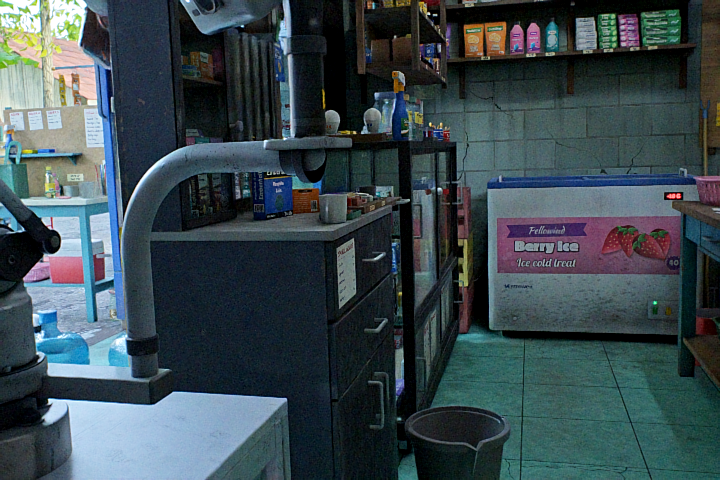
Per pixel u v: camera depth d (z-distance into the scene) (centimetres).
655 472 229.4
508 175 439.3
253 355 148.1
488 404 294.5
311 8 56.4
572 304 379.2
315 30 56.5
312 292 143.3
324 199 152.8
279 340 146.3
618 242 369.9
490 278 388.5
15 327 67.2
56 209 461.3
